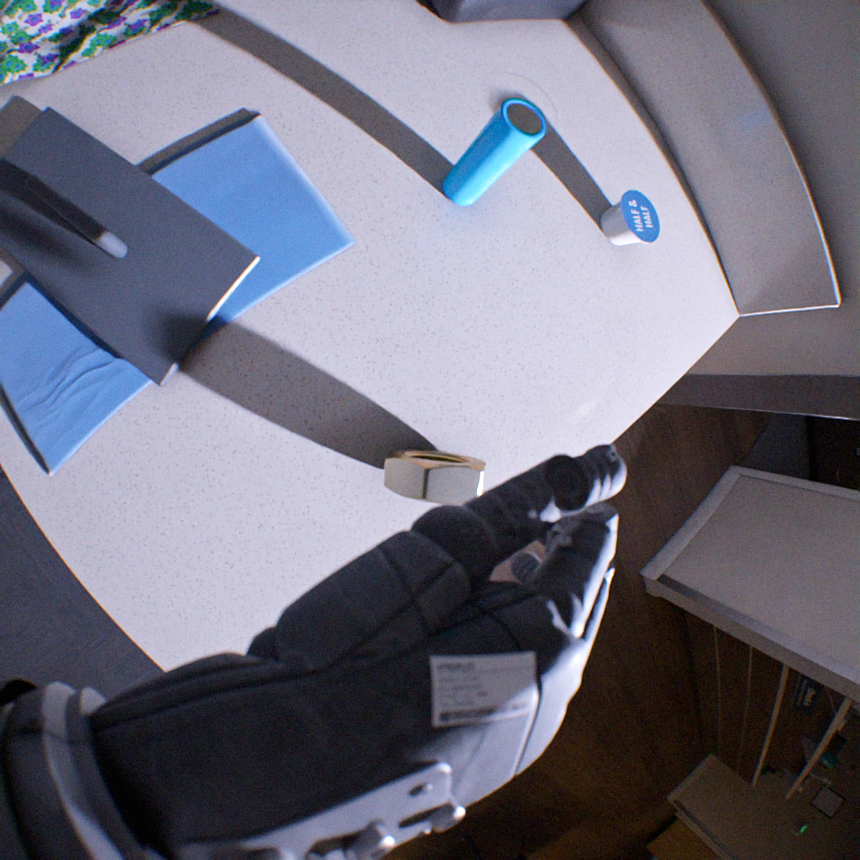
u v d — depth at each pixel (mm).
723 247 250
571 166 204
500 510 72
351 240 170
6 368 119
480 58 176
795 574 1007
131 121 123
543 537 129
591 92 203
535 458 217
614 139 213
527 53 184
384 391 186
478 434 204
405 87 166
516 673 51
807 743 908
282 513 177
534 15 174
